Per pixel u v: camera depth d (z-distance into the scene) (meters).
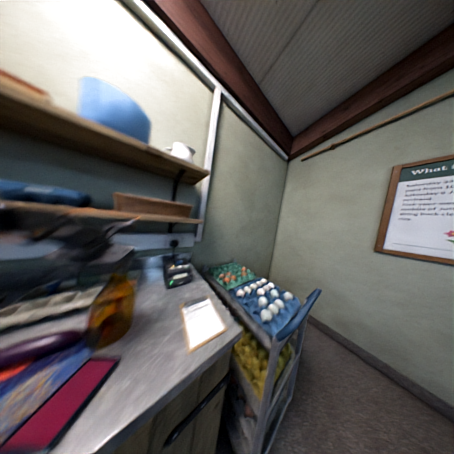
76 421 0.169
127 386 0.208
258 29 0.672
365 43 0.734
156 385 0.212
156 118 0.590
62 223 0.164
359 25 0.670
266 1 0.593
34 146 0.392
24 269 0.409
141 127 0.419
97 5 0.432
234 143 0.930
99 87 0.333
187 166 0.485
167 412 0.232
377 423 0.595
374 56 0.789
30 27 0.360
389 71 0.847
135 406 0.187
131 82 0.516
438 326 0.681
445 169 0.697
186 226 0.771
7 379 0.202
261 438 0.360
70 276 0.470
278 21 0.649
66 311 0.327
